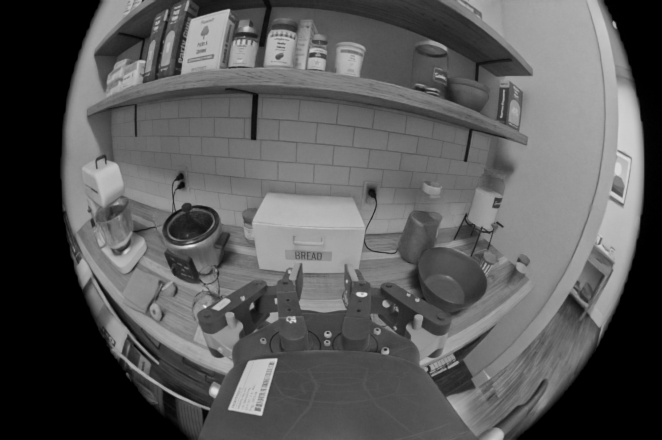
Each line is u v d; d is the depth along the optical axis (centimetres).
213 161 63.8
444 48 50.6
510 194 80.7
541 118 58.6
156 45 27.0
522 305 53.3
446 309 41.3
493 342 61.3
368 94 43.8
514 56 49.3
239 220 72.7
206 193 66.2
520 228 70.0
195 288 36.5
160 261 36.3
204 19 31.0
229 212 70.7
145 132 49.5
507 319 59.5
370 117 72.7
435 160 84.1
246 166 67.7
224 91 49.7
